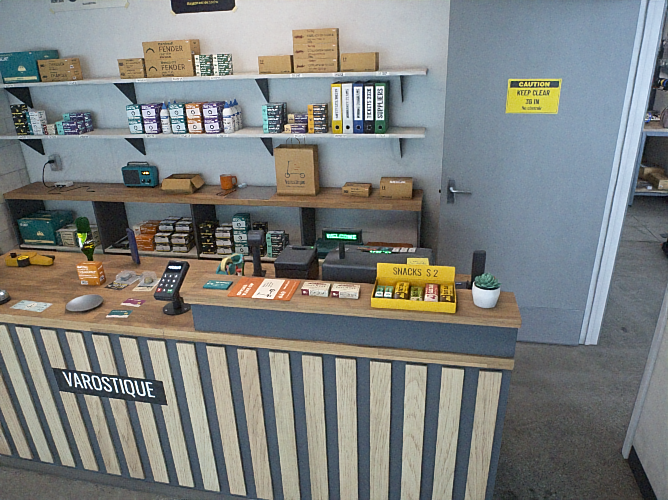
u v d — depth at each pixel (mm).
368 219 3511
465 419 1670
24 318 1876
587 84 2533
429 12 2915
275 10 3083
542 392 2740
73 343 1885
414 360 1593
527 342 3196
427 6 2905
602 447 2349
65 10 3345
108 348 1857
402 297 1523
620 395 2686
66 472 2267
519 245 2949
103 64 3449
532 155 2732
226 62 3011
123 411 1979
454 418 1662
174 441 1987
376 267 1725
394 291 1619
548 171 2747
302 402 1783
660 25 2399
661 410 1975
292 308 1572
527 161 2751
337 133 3039
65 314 1874
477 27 2543
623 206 2774
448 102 2720
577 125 2621
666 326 1977
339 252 1795
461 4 2517
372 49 3061
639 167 5437
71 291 2054
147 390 1902
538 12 2455
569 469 2238
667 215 5317
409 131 3035
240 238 3404
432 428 1713
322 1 3009
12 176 3788
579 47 2475
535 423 2520
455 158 2831
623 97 2519
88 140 3711
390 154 3298
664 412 1948
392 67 3080
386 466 1809
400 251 1891
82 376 1947
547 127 2658
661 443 1955
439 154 3233
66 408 2045
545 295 3036
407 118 3184
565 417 2550
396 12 2951
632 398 2659
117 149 3692
